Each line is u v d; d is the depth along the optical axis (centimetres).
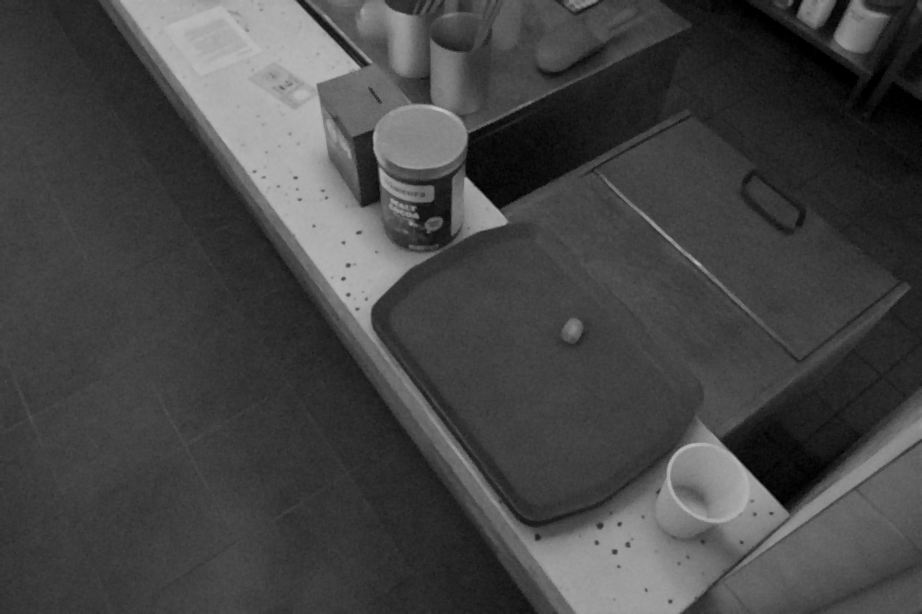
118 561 163.8
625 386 94.0
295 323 200.6
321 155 119.0
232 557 165.1
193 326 199.2
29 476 174.3
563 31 132.0
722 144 130.6
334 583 162.5
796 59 271.4
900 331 204.1
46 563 163.0
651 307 111.6
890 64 246.3
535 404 92.3
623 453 88.8
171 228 218.3
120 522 168.8
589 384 94.0
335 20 136.1
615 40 134.8
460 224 108.7
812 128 250.2
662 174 126.0
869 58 247.6
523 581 156.2
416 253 108.2
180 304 203.1
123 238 215.7
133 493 172.7
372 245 108.9
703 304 112.1
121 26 260.4
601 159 127.1
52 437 180.0
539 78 128.2
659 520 85.6
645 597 81.7
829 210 229.1
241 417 184.5
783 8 262.3
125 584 161.1
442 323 98.7
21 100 248.5
